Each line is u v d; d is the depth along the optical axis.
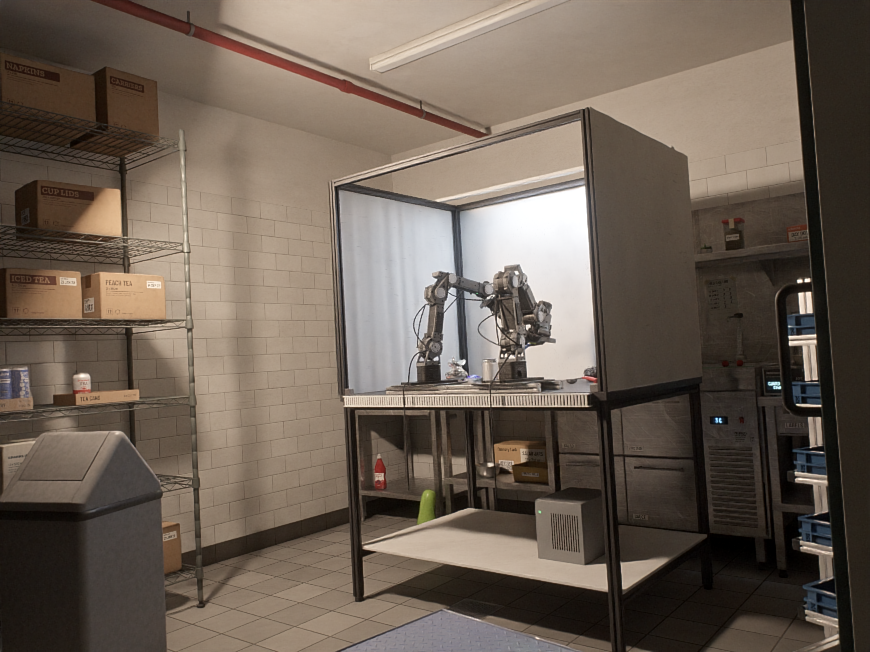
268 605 3.114
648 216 2.723
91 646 2.171
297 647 2.636
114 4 2.680
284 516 4.220
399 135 4.746
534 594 3.067
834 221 0.749
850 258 0.740
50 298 2.801
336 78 3.572
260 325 4.179
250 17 3.030
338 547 4.021
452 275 3.004
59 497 2.210
